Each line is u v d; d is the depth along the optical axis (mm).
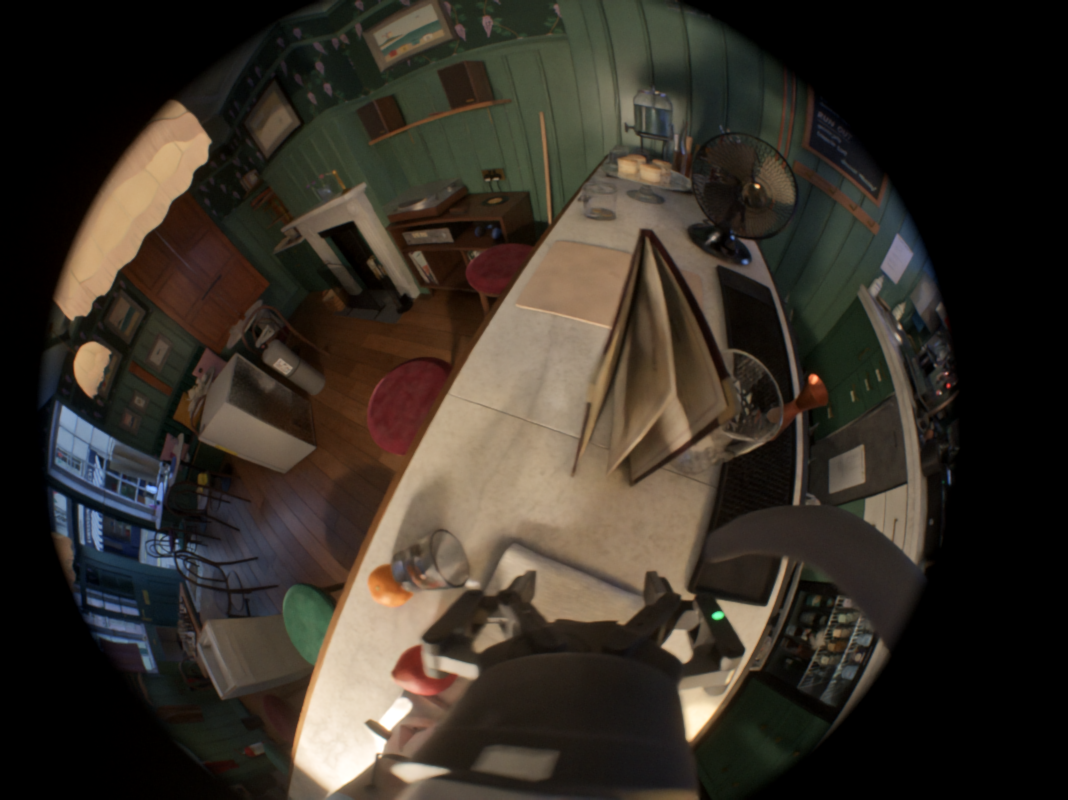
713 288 380
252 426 1243
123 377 781
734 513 240
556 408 356
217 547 1655
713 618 71
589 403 133
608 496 296
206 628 477
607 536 278
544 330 412
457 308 1992
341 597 304
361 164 1021
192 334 1608
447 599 283
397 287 2121
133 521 884
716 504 248
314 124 632
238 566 1505
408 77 537
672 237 462
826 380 805
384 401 798
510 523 309
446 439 372
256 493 1766
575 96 566
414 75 527
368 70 439
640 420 174
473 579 289
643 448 248
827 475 695
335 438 1759
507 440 353
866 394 425
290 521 1569
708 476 271
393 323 2107
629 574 253
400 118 817
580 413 345
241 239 1712
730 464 265
